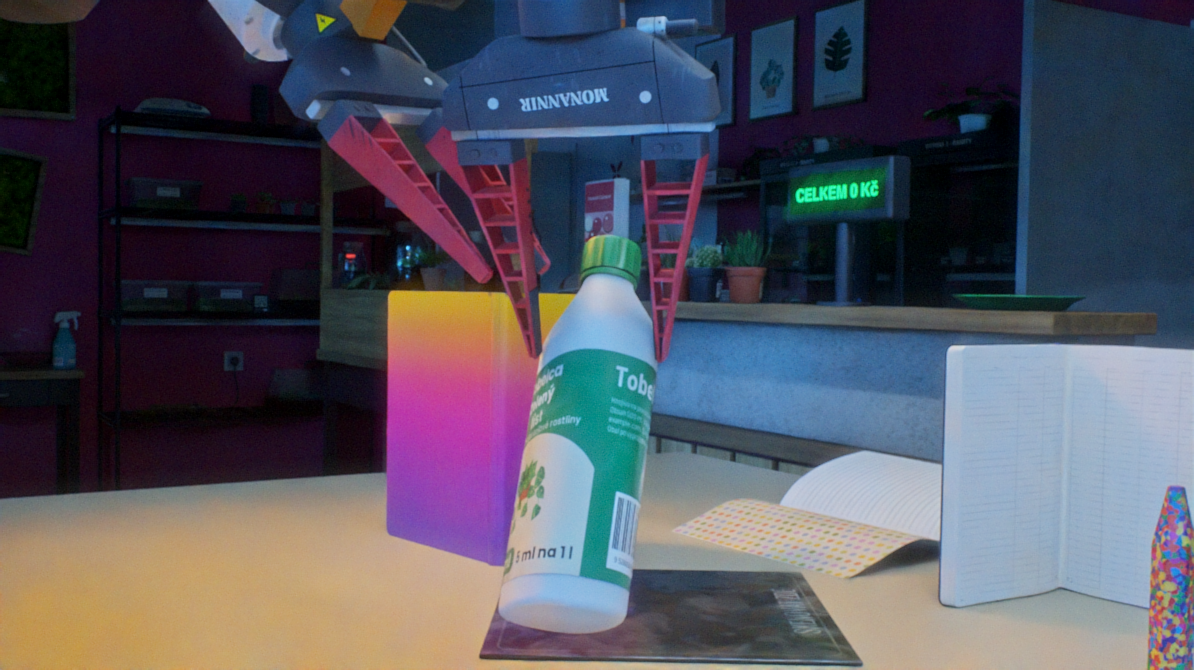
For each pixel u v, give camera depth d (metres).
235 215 4.921
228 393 5.173
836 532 0.973
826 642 0.715
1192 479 0.790
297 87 0.635
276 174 5.242
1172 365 0.802
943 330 1.375
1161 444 0.807
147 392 5.001
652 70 0.574
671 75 0.572
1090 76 3.627
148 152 4.964
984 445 0.819
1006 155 4.138
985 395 0.817
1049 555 0.857
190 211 4.704
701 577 0.874
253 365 5.224
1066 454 0.864
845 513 1.070
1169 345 3.860
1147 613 0.806
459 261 0.643
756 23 6.013
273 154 5.231
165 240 5.013
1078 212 3.626
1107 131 3.674
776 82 5.854
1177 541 0.538
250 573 0.876
